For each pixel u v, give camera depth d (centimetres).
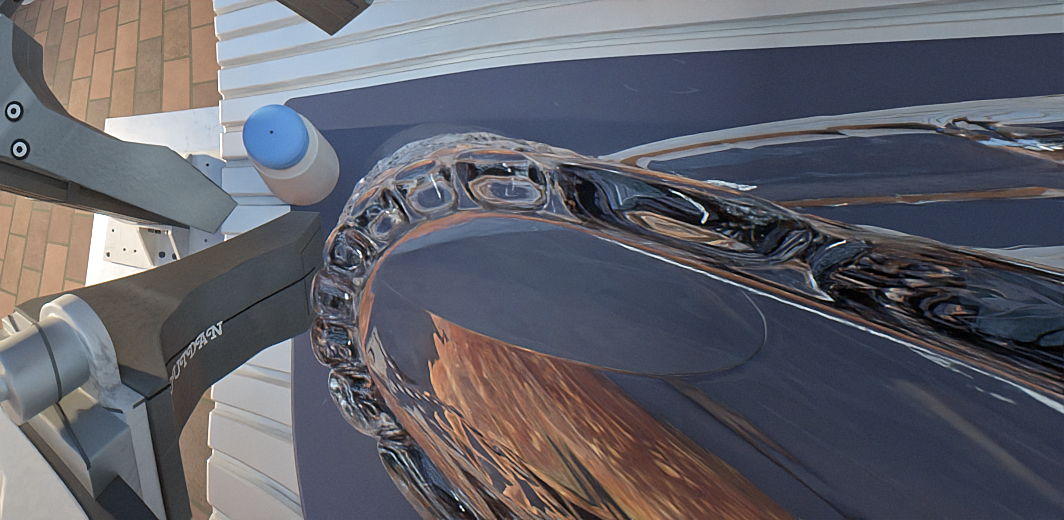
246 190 28.9
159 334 5.7
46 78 173.0
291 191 22.3
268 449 19.0
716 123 14.7
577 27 17.9
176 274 7.8
